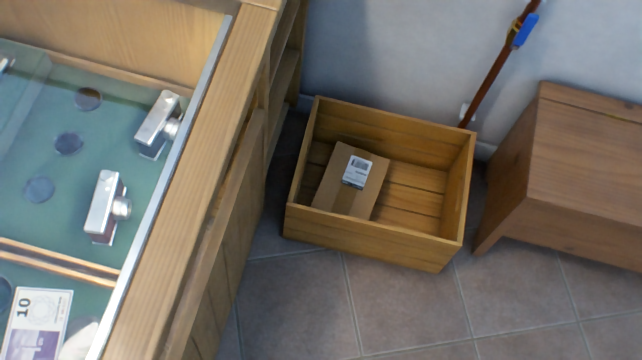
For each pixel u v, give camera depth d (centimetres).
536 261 184.1
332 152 192.0
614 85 153.2
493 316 176.3
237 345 167.4
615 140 149.8
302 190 186.1
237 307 171.7
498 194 170.9
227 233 121.1
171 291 79.2
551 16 138.9
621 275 184.5
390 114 172.2
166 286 79.4
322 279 176.6
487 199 181.5
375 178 179.6
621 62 145.9
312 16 158.7
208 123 89.4
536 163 145.4
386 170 181.0
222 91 91.7
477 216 188.4
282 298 173.5
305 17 152.0
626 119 152.0
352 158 181.5
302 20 153.1
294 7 136.6
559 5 135.6
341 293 175.5
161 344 78.4
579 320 178.1
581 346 174.9
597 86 155.0
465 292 178.5
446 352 171.2
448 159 186.2
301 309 172.7
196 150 87.5
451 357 170.8
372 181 179.1
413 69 167.1
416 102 179.8
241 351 167.0
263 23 97.2
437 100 176.4
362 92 182.1
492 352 172.2
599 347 175.2
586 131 150.1
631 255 159.3
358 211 175.0
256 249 178.6
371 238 166.4
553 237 161.4
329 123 182.7
